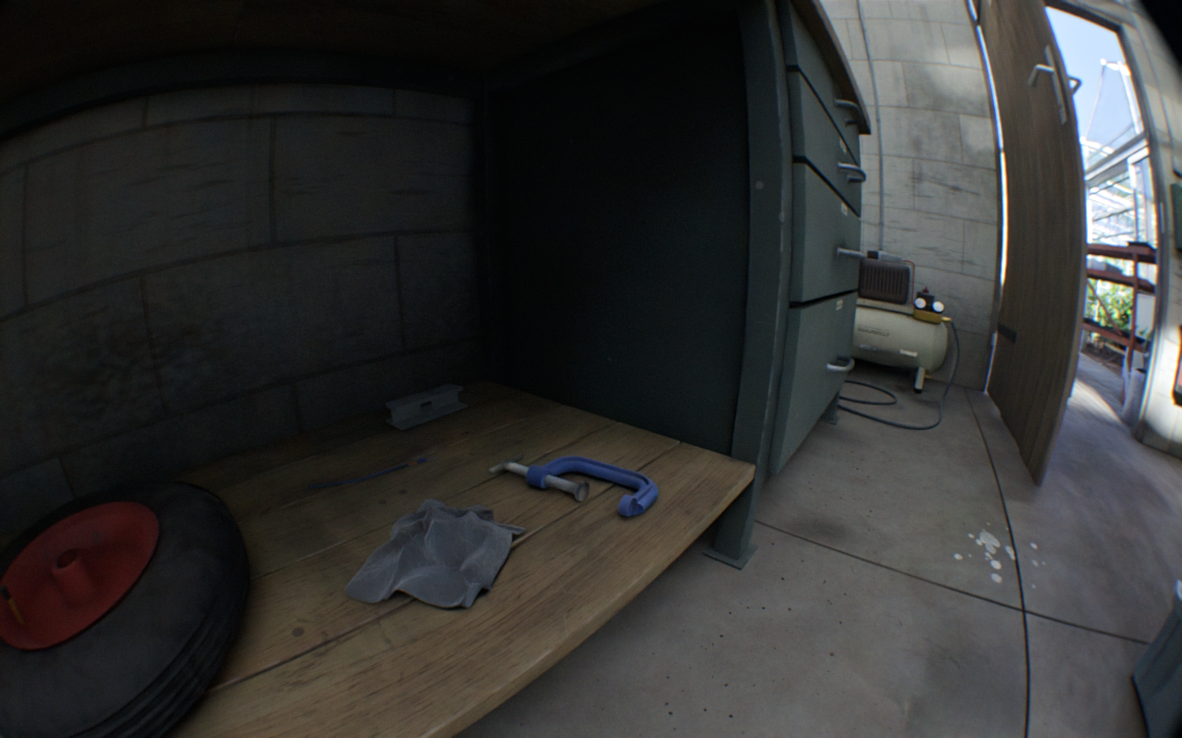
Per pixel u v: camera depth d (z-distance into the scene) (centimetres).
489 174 77.8
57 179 26.3
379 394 84.1
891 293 132.9
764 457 55.7
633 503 44.4
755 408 52.7
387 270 79.2
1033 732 16.8
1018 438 80.1
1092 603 26.6
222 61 36.2
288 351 68.3
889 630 41.7
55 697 7.2
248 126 50.8
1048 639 27.3
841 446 95.3
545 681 42.2
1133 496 41.4
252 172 54.5
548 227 75.6
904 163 132.5
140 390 48.2
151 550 23.6
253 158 53.7
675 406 66.8
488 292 85.7
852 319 93.4
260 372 65.0
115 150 33.7
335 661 25.6
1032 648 27.8
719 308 57.3
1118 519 38.6
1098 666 16.4
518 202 79.3
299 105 55.9
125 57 22.6
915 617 42.3
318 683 23.4
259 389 65.6
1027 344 81.6
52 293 31.6
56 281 31.8
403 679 25.1
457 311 93.7
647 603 53.8
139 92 28.8
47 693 6.8
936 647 36.3
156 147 39.6
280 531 40.3
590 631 32.0
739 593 53.9
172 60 29.9
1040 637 28.5
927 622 40.7
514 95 72.0
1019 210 84.7
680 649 45.7
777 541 63.9
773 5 35.2
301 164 60.5
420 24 46.6
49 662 8.7
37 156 20.8
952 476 75.1
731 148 48.8
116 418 45.1
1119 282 111.5
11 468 27.1
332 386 76.1
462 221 88.7
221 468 52.9
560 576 36.4
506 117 75.2
